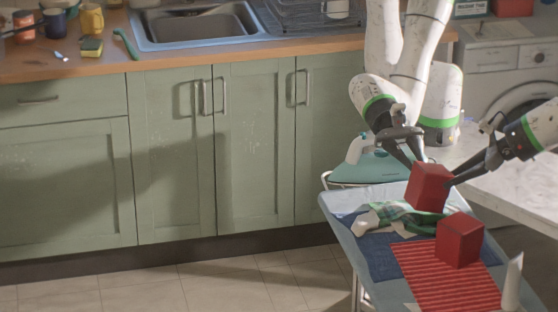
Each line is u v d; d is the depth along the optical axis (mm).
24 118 3685
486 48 3970
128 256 4119
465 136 3445
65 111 3708
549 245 4288
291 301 3969
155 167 3900
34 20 4009
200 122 3847
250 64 3784
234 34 4104
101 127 3768
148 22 4105
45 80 3637
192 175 3951
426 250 2674
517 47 3993
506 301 2434
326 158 4047
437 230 2610
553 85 4084
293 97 3884
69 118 3724
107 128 3775
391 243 2708
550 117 2507
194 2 4155
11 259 3934
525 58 4024
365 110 2889
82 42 3790
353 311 3783
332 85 3907
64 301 3971
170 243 4134
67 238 3956
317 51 3796
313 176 4071
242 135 3919
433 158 3055
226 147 3919
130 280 4091
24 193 3829
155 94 3764
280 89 3857
